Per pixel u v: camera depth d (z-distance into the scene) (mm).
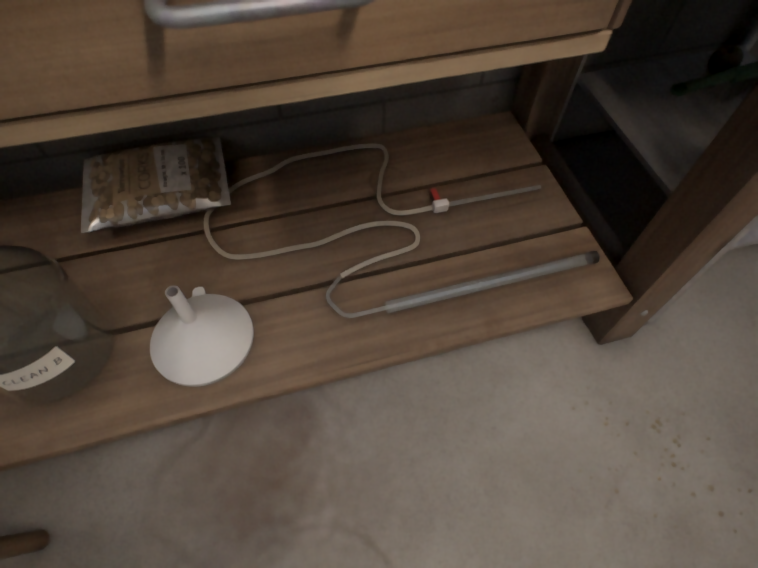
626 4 351
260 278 864
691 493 861
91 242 896
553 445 898
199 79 302
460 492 851
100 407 734
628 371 981
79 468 856
